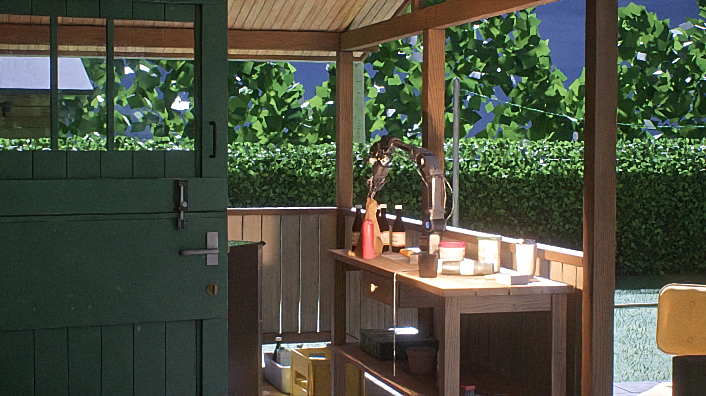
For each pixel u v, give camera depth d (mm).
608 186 4749
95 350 4211
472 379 5466
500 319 5709
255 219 8113
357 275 7942
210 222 4341
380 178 6004
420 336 6089
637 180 13548
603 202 4746
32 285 4099
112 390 4240
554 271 5156
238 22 7940
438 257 5667
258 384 6648
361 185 12725
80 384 4195
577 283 4954
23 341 4112
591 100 4747
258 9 7752
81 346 4191
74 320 4160
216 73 4329
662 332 5416
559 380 4921
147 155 4259
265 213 8092
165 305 4286
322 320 8253
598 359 4767
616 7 4727
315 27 8117
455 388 4813
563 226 13399
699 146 13629
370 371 5676
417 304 5373
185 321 4337
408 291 5360
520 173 13111
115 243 4207
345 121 8202
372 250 5915
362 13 7935
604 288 4761
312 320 8236
